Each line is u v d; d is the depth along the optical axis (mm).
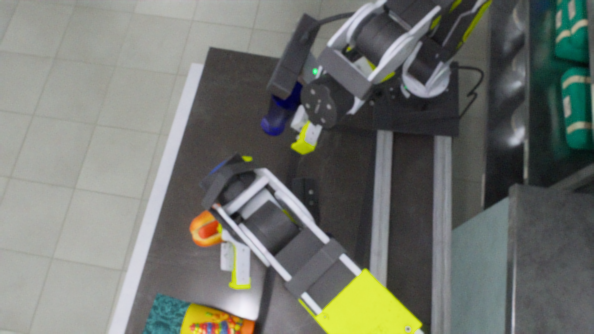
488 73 1878
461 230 1353
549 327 868
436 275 885
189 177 985
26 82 2069
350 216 954
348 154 997
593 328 866
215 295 908
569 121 1369
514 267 905
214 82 1056
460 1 557
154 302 904
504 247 1020
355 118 1024
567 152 1381
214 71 1066
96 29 2153
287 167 990
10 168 1939
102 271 1799
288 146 1005
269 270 922
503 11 1967
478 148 1941
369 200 964
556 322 870
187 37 2133
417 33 539
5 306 1760
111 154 1953
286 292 908
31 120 2010
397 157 994
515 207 944
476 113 1992
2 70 2091
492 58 1895
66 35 2145
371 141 1006
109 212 1874
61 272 1799
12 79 2075
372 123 1019
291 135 1013
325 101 550
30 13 2188
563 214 936
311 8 2173
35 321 1742
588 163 1369
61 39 2138
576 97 1359
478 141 1951
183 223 954
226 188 525
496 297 1020
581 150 1382
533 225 930
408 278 913
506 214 1037
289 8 2174
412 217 952
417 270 918
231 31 2139
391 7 540
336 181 978
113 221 1862
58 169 1935
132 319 895
